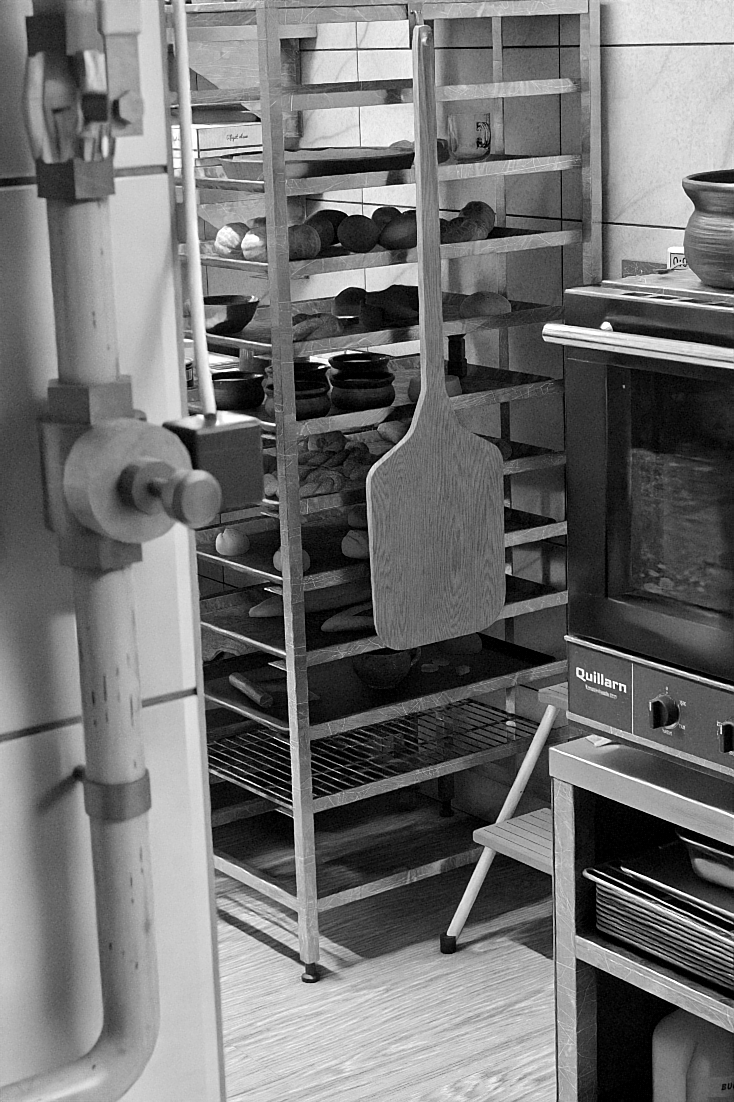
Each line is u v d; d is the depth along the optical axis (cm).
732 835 261.3
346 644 360.3
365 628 374.2
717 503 274.3
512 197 395.4
